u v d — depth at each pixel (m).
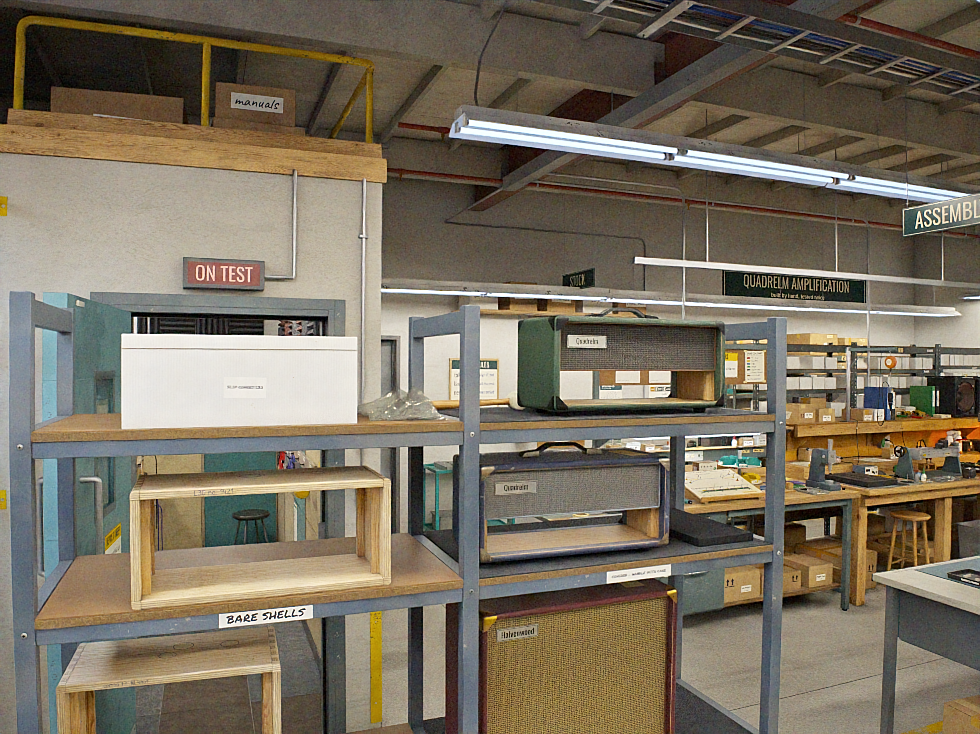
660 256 8.268
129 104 3.416
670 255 8.318
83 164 2.963
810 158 4.085
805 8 2.770
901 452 5.830
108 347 2.623
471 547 1.738
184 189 3.110
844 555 5.280
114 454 1.459
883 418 6.369
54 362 2.116
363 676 3.409
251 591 1.569
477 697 1.747
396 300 7.157
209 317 3.219
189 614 1.511
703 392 2.125
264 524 6.336
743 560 2.041
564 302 7.446
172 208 3.093
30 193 2.892
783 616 5.176
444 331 1.888
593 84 4.160
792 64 4.616
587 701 1.950
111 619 1.455
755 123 5.801
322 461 3.406
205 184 3.141
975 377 6.935
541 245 7.724
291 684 4.041
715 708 2.310
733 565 2.028
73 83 4.950
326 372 1.648
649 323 1.987
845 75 4.561
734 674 4.203
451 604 2.017
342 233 3.361
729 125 5.626
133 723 2.952
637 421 1.906
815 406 6.711
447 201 7.340
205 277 3.079
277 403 1.606
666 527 1.989
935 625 3.000
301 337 1.624
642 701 2.018
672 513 2.386
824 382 6.737
